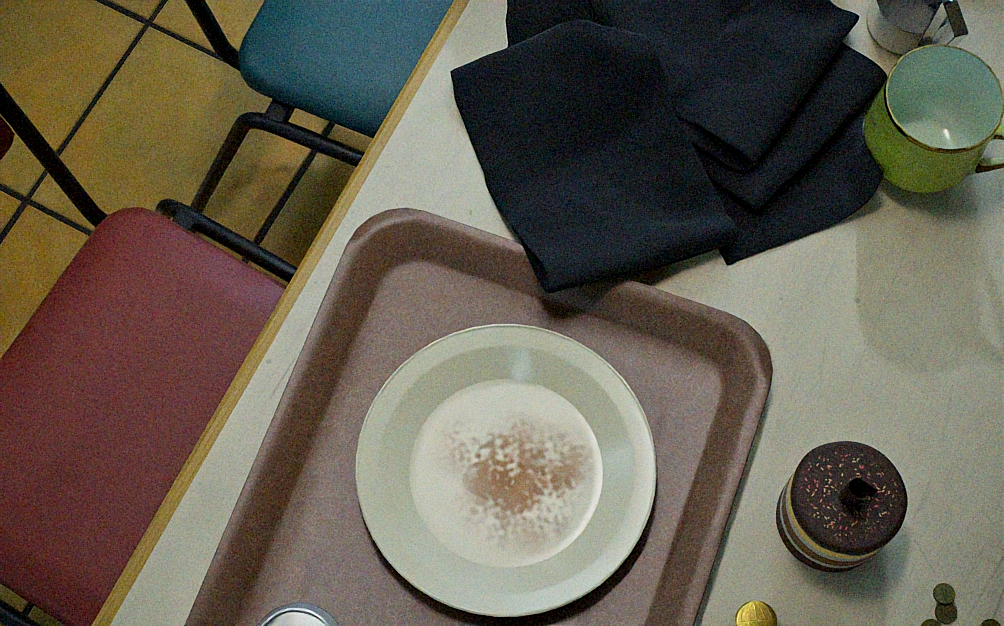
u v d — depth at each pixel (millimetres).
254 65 1704
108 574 1511
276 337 1275
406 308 1279
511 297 1282
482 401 1248
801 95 1308
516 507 1218
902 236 1302
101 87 2199
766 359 1243
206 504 1227
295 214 2128
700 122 1308
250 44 1713
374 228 1283
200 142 2166
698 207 1295
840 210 1304
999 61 1358
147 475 1548
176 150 2162
